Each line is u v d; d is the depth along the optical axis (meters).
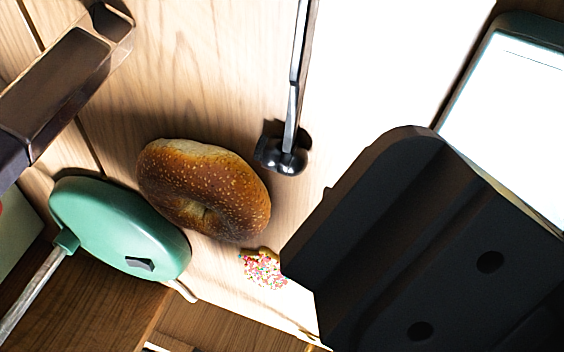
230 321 0.854
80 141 0.378
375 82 0.229
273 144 0.271
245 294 0.493
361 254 0.068
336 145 0.272
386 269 0.061
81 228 0.432
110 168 0.394
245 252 0.412
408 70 0.217
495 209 0.054
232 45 0.244
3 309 0.553
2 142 0.205
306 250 0.071
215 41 0.246
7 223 0.492
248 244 0.405
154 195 0.341
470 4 0.184
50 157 0.420
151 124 0.324
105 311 0.551
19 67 0.331
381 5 0.198
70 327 0.540
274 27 0.226
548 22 0.173
